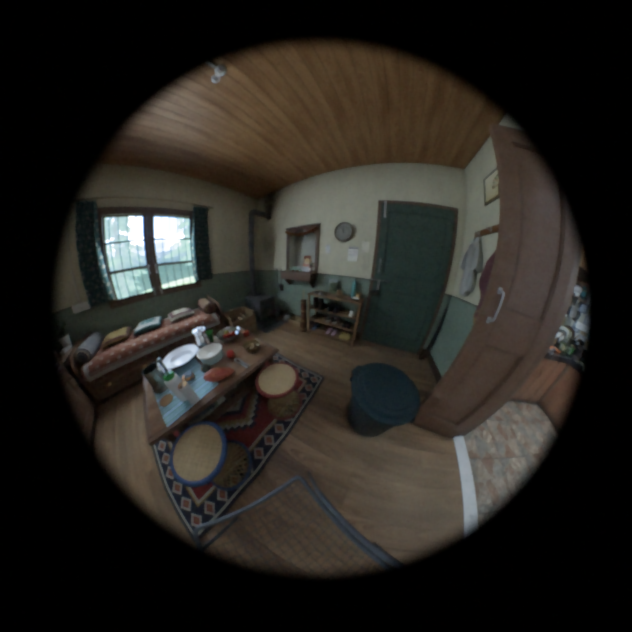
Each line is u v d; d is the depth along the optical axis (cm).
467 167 44.9
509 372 22.5
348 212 139.7
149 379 30.2
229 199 151.9
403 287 137.6
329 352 156.9
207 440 28.7
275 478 35.5
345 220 145.4
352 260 159.2
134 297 69.2
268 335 183.7
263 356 84.5
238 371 67.2
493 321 27.4
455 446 36.6
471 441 33.4
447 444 40.7
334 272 177.6
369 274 154.8
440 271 109.2
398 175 93.4
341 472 41.3
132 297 66.7
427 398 56.1
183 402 36.5
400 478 32.0
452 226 85.8
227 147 62.5
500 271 23.6
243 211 185.1
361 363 138.2
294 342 173.0
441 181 72.2
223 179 114.7
